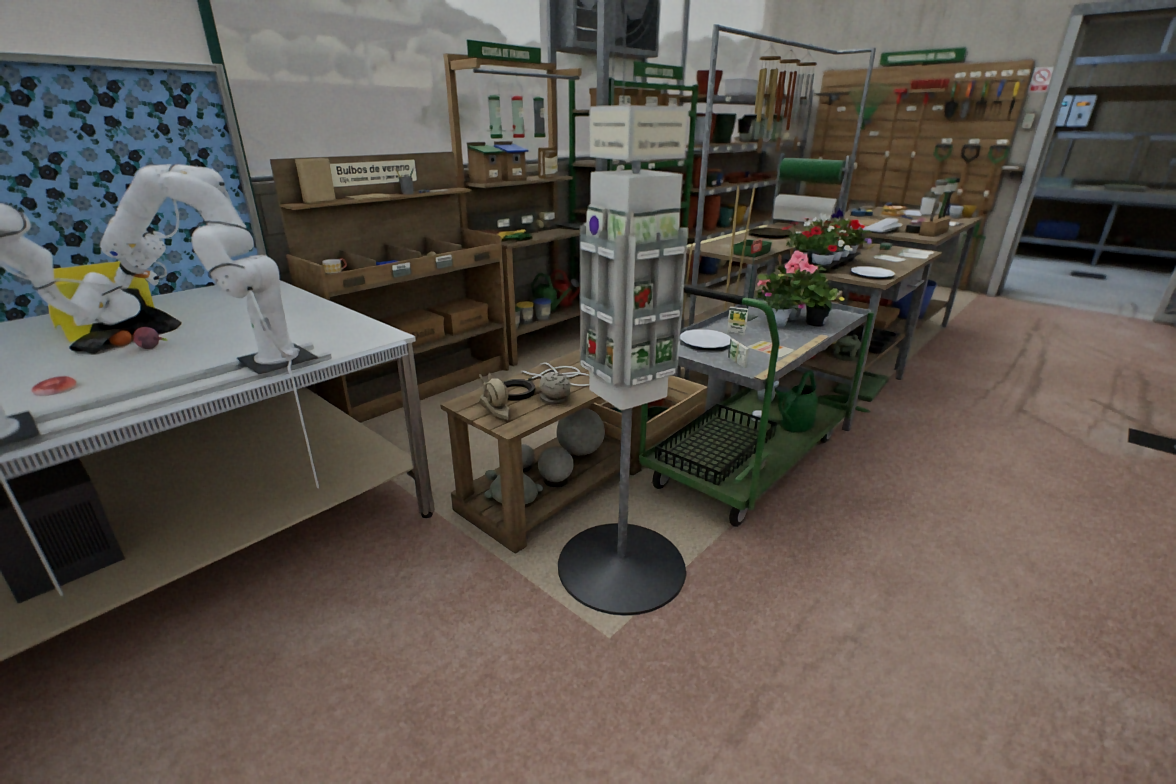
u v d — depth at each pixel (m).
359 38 3.090
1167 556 2.167
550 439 2.954
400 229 3.312
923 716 1.582
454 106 3.442
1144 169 6.566
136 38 2.335
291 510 2.032
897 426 3.086
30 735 1.530
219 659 1.746
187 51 2.465
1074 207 7.070
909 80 5.312
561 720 1.570
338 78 3.069
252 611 1.917
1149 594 1.993
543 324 3.936
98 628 1.852
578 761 1.470
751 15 5.695
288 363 1.755
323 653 1.766
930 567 2.111
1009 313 4.904
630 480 2.618
